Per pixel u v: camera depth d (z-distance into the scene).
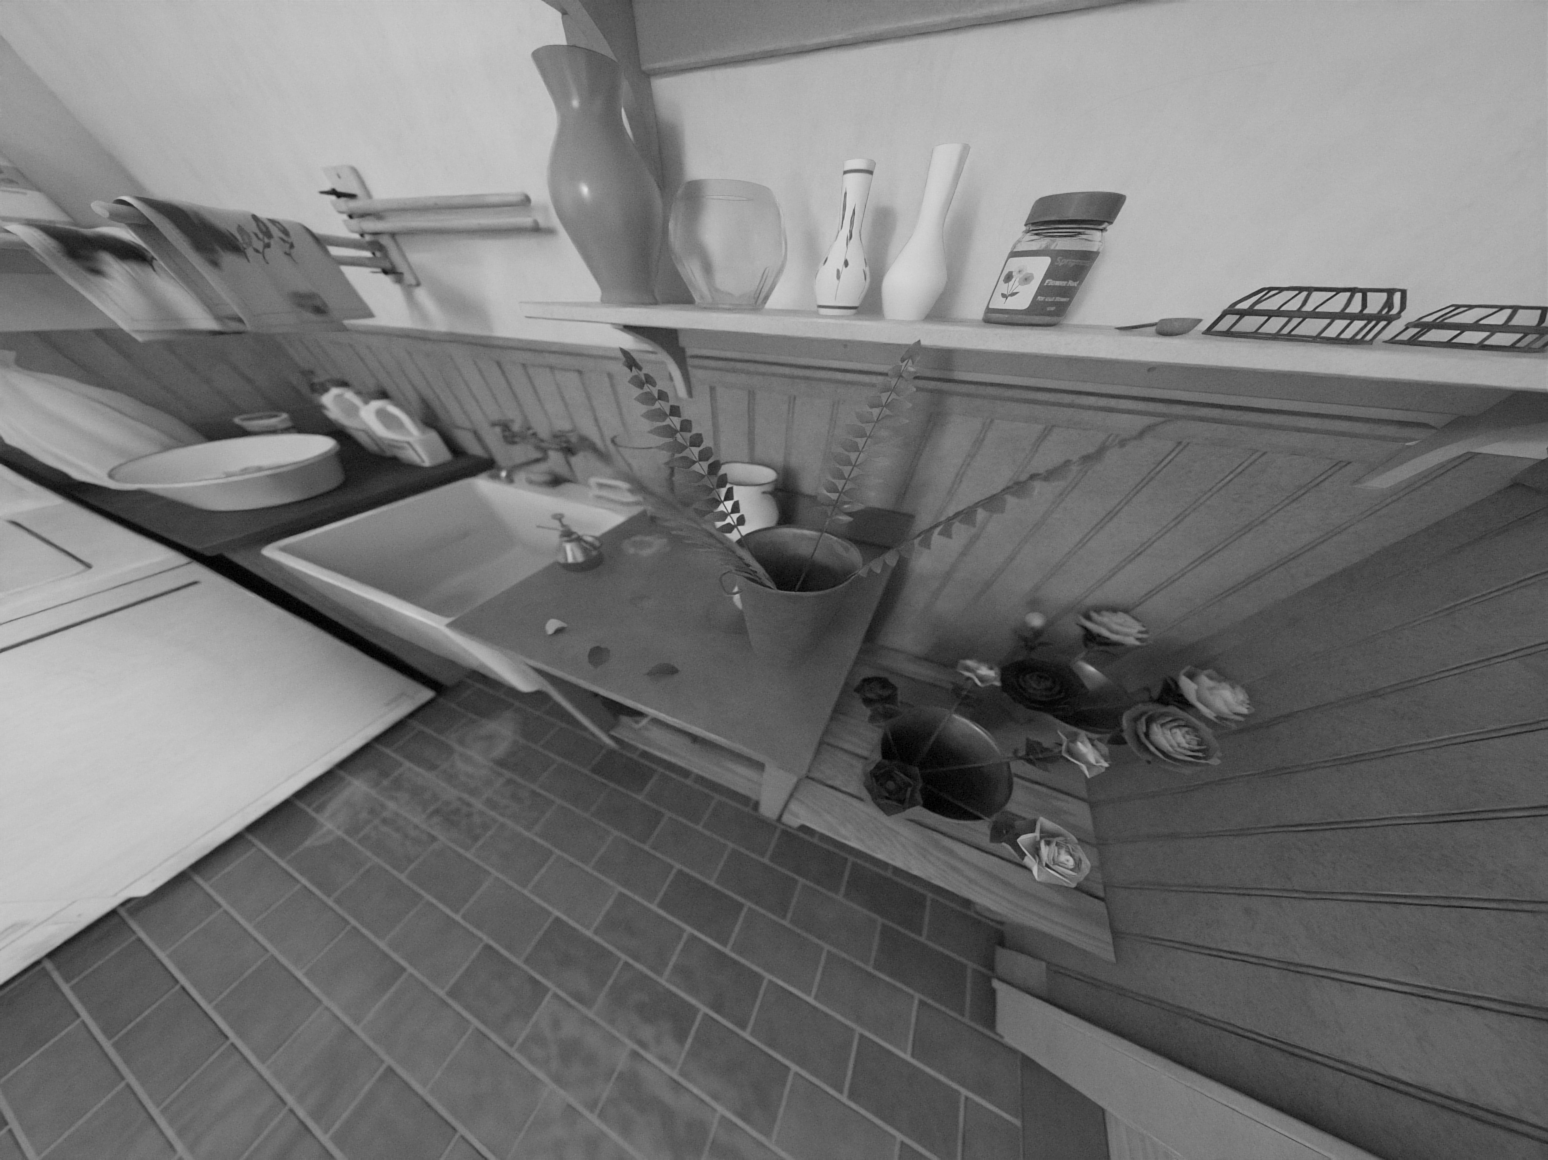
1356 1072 0.367
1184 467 0.538
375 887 0.936
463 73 0.514
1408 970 0.363
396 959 0.839
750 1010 0.794
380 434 1.056
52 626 0.654
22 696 0.655
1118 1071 0.542
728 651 0.579
